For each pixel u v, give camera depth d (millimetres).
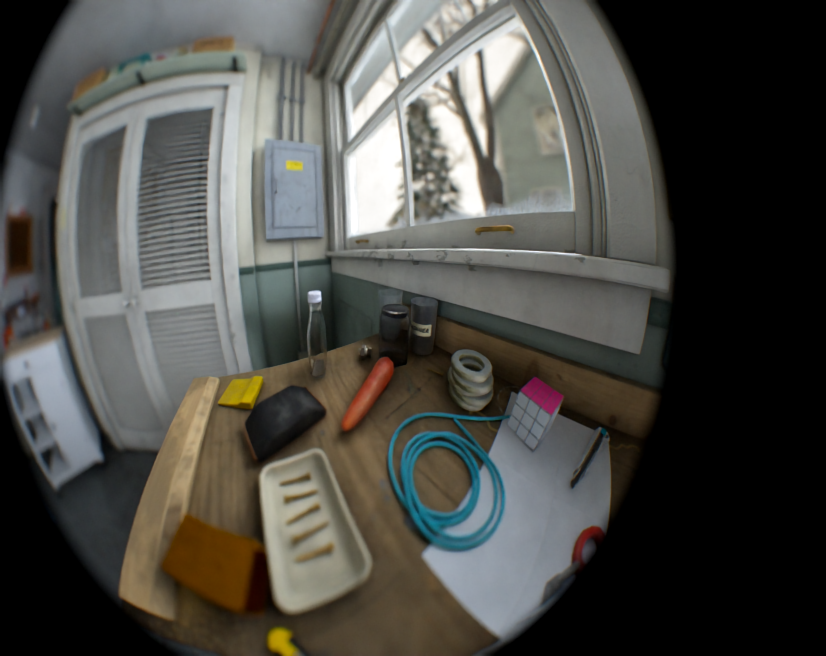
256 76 678
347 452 168
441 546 51
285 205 834
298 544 71
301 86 849
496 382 203
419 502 93
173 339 648
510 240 221
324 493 119
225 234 718
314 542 74
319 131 963
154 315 577
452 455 131
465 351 242
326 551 66
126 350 484
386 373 262
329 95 836
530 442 80
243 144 718
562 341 108
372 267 629
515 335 197
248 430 176
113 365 425
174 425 145
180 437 133
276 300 949
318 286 1061
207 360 738
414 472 129
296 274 971
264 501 98
